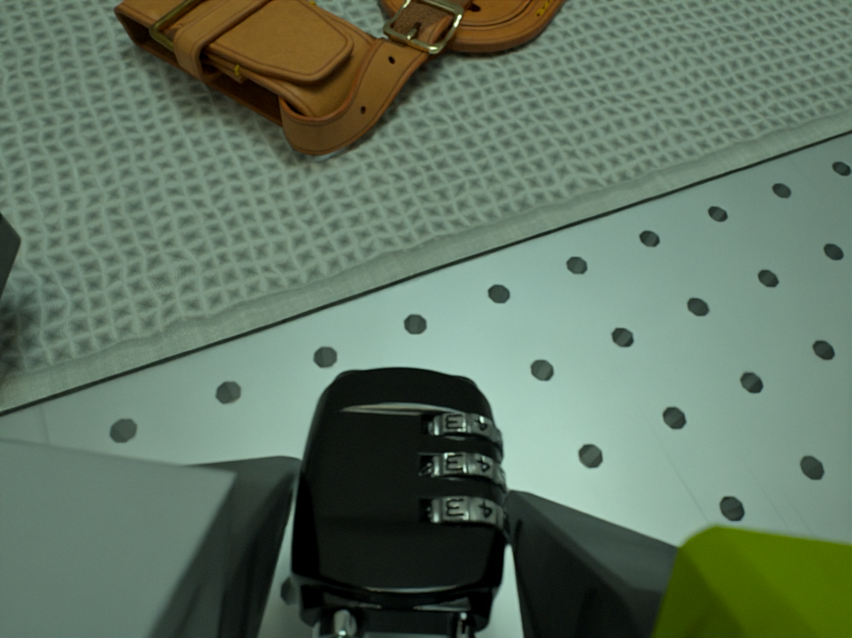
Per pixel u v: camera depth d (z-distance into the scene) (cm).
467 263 19.0
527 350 17.8
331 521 9.3
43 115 20.1
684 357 18.1
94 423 16.0
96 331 16.9
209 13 19.2
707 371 17.9
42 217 18.3
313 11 19.9
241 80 19.1
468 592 8.8
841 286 19.6
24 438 15.7
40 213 18.4
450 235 19.1
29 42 21.4
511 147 20.9
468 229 19.2
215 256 18.2
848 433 17.4
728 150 21.5
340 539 9.1
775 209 20.8
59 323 16.9
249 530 6.4
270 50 18.9
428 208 19.5
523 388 17.3
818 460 16.9
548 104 21.9
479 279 18.7
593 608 7.2
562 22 23.9
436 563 8.9
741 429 17.2
